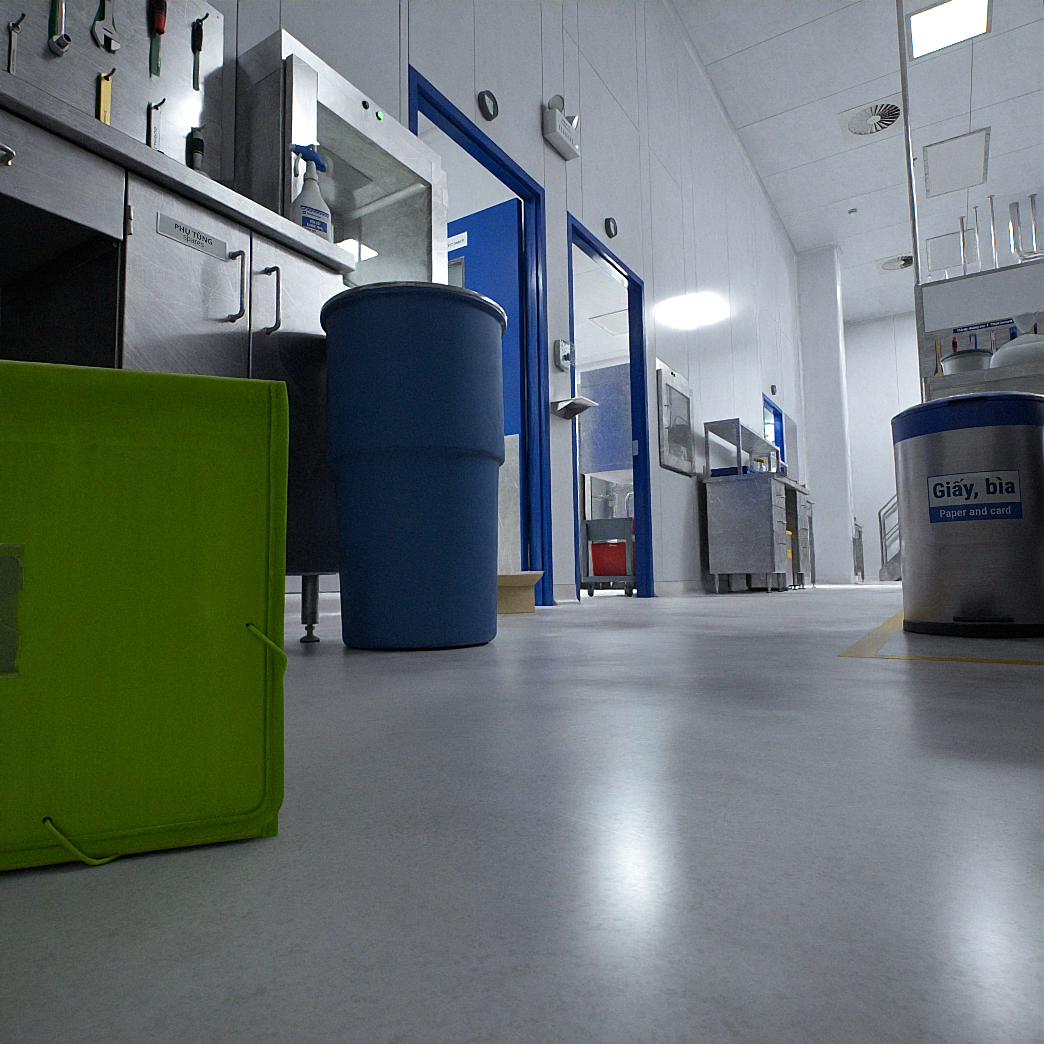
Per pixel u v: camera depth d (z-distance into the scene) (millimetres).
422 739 574
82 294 1251
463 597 1326
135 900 289
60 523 332
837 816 375
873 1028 200
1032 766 465
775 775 454
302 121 1894
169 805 339
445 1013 210
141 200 1209
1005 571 1375
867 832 351
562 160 3744
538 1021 206
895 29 5758
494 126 3174
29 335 1359
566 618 2277
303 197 1593
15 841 316
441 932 259
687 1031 200
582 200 3930
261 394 370
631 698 752
